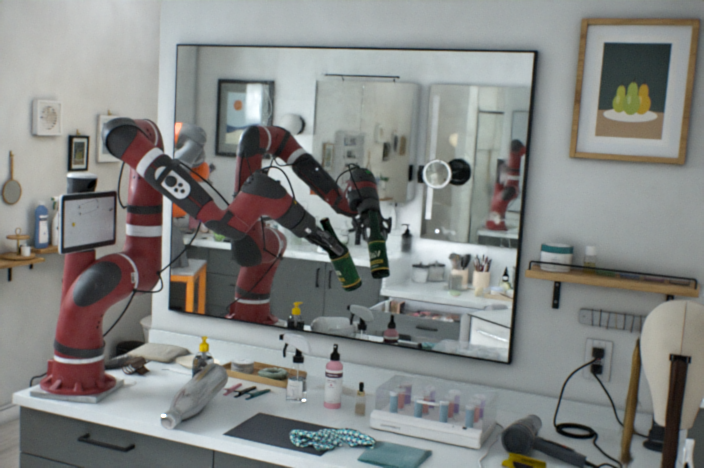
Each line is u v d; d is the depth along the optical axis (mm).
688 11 2219
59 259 4779
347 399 2519
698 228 2262
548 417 2453
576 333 2414
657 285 2194
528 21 2380
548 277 2300
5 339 4465
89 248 2395
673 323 1837
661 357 1845
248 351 2823
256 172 2317
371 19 2559
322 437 2142
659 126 2267
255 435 2180
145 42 5286
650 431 2284
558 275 2289
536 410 2465
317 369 2729
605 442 2283
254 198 2273
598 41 2305
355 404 2478
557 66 2362
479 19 2433
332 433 2220
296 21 2655
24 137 4439
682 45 2226
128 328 5434
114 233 2502
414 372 2618
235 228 2280
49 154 4620
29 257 4310
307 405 2444
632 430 1965
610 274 2301
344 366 2691
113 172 5134
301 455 2071
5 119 4307
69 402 2353
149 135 2414
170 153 2884
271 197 2284
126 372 2658
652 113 2270
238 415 2327
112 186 5139
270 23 2690
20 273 4515
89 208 2377
